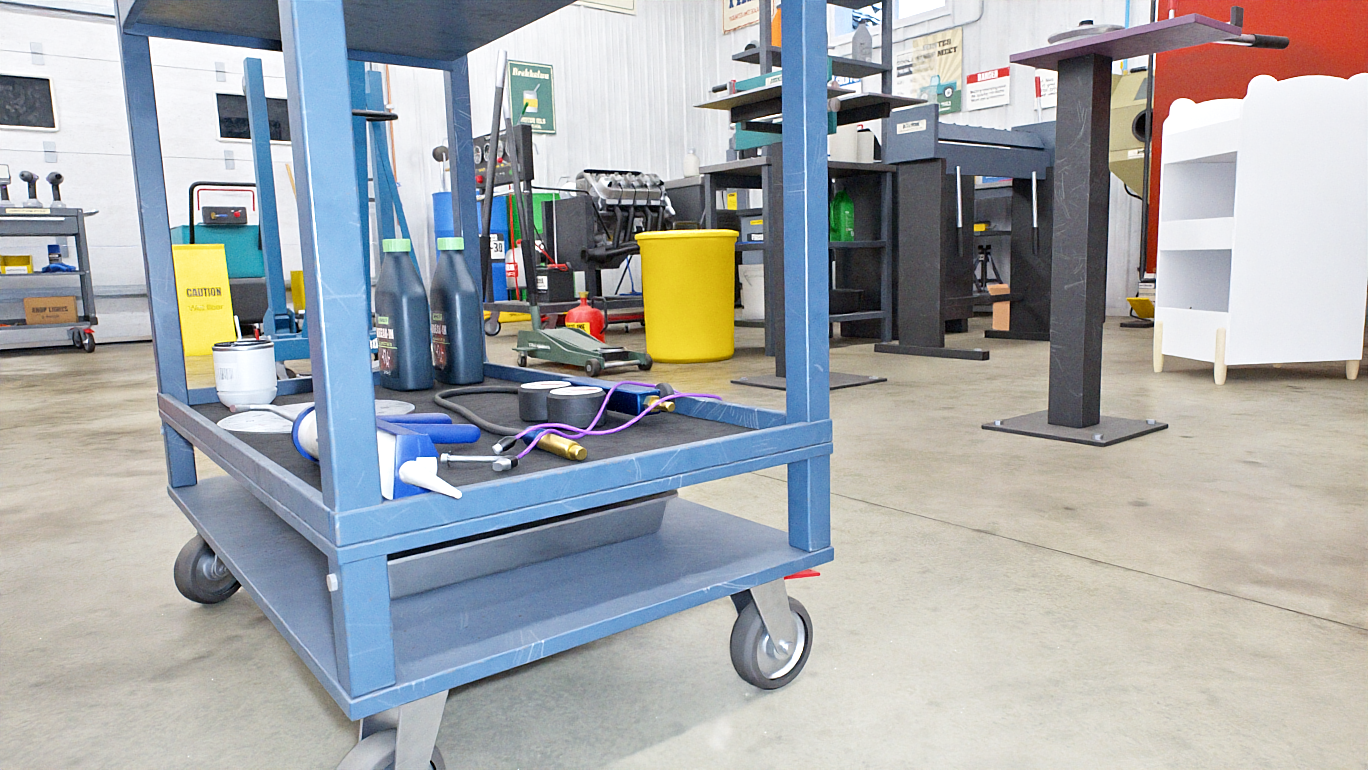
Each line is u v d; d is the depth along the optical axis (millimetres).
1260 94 2719
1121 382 2976
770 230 3993
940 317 3828
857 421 2417
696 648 1035
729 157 8501
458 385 1363
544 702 918
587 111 8077
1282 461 1840
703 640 1056
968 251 4922
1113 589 1177
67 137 5700
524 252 4067
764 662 921
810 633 946
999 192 5809
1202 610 1102
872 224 4679
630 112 8384
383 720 696
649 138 8520
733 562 854
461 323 1347
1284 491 1618
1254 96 2719
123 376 4032
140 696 960
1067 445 2047
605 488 715
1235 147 2757
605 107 8212
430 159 7237
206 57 6136
